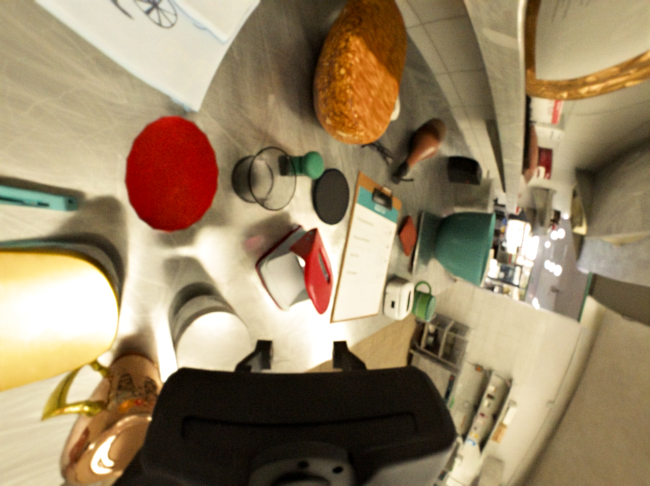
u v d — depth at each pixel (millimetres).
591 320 2230
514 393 3108
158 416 86
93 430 123
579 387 2240
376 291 639
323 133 383
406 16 381
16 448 147
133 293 200
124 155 164
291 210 366
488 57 118
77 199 139
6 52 116
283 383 133
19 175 122
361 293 578
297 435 106
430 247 900
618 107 371
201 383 118
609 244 982
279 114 310
